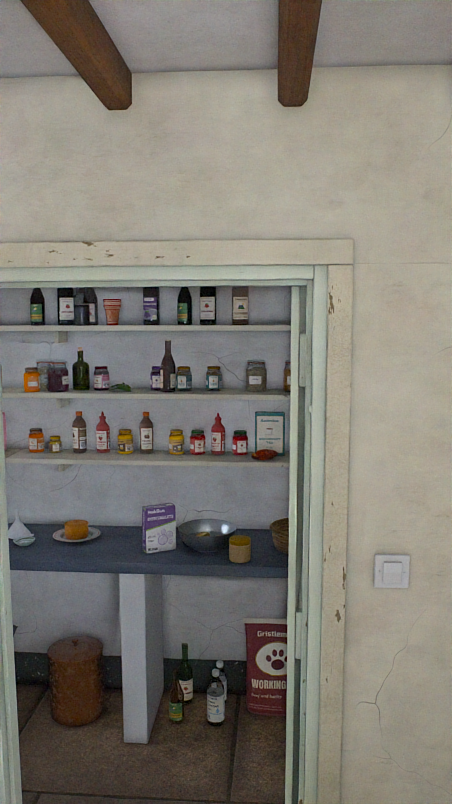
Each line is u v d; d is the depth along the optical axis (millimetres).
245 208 1605
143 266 1638
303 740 1799
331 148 1573
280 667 3143
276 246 1593
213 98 1578
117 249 1622
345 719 1746
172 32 1356
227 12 1266
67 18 1119
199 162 1599
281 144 1580
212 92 1577
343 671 1714
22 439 3298
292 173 1588
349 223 1589
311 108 1565
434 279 1592
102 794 2646
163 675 3382
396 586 1681
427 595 1689
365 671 1723
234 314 3044
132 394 2981
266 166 1589
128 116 1599
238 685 3377
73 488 3312
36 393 3014
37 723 3112
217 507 3266
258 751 2913
